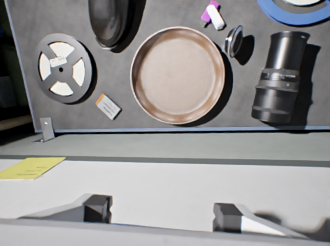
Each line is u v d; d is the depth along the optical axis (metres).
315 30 0.389
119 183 0.297
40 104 0.561
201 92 0.455
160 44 0.450
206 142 0.446
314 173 0.286
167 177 0.305
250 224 0.083
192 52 0.440
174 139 0.483
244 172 0.302
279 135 0.456
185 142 0.456
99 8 0.405
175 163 0.351
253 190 0.256
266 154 0.360
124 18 0.424
